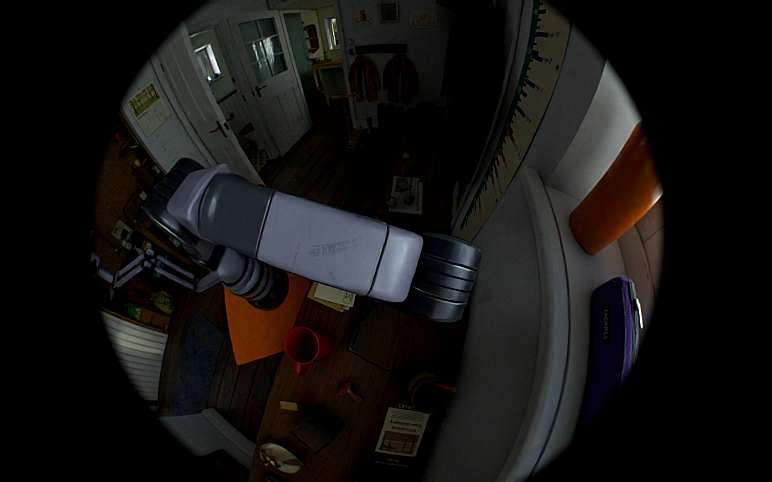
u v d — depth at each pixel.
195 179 0.106
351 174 1.891
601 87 0.055
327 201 1.714
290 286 0.670
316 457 0.222
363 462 0.219
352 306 0.440
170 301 1.153
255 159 2.336
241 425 0.666
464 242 0.115
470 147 0.481
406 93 1.746
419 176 1.154
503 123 0.370
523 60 0.206
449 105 0.997
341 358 0.378
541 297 0.143
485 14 0.213
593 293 0.107
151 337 0.752
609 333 0.063
